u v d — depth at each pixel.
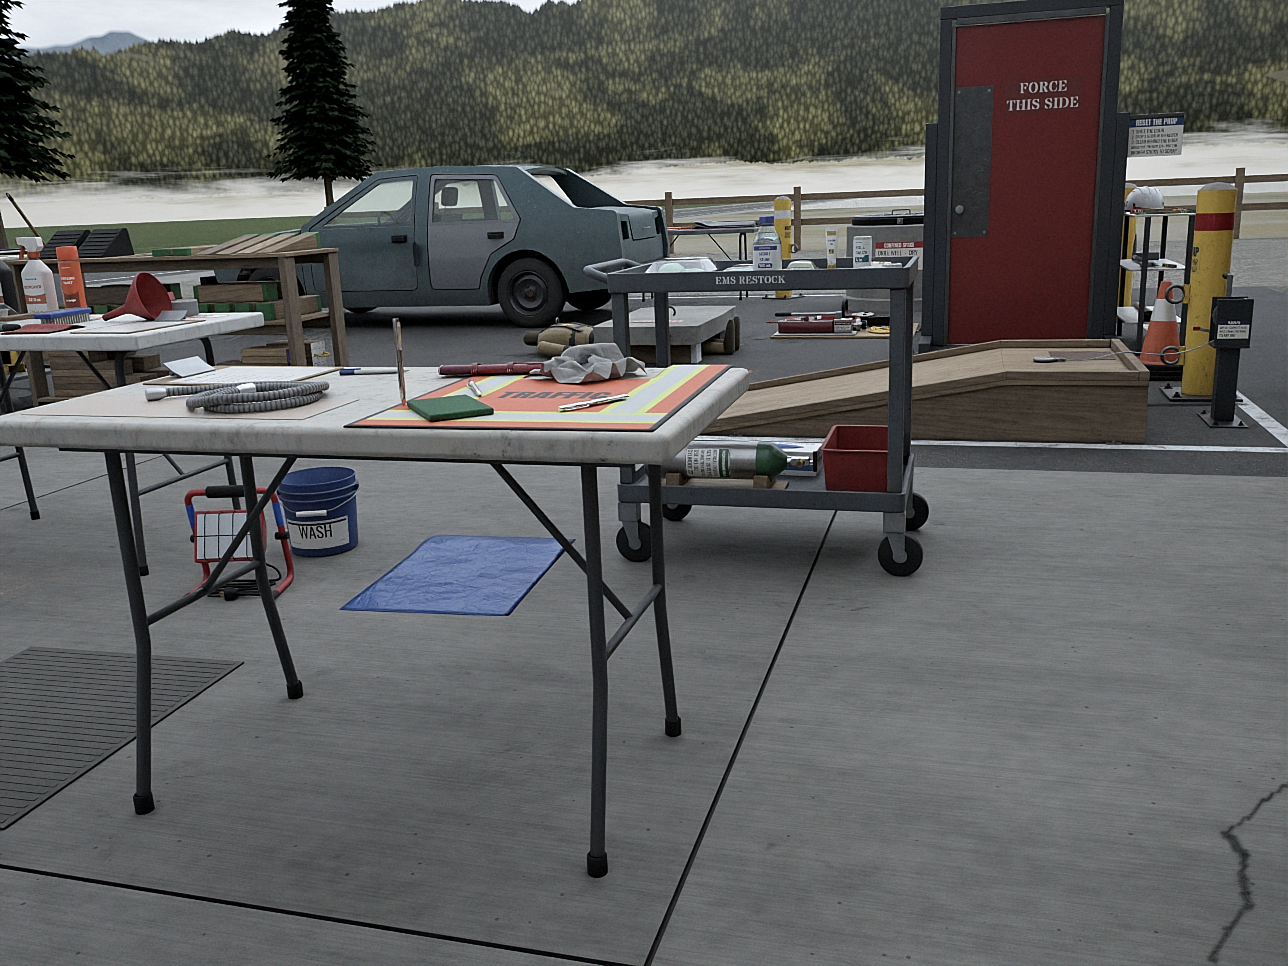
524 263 9.385
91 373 6.122
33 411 1.891
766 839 1.852
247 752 2.225
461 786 2.061
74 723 2.373
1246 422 4.803
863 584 3.028
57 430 1.788
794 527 3.568
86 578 3.351
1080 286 7.127
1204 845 1.785
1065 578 3.010
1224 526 3.398
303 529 3.436
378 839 1.899
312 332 9.932
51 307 3.731
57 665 2.684
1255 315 8.397
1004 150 7.049
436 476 4.439
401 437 1.616
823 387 5.449
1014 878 1.721
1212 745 2.097
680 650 2.638
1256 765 2.020
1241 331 4.686
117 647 2.800
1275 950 1.538
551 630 2.794
